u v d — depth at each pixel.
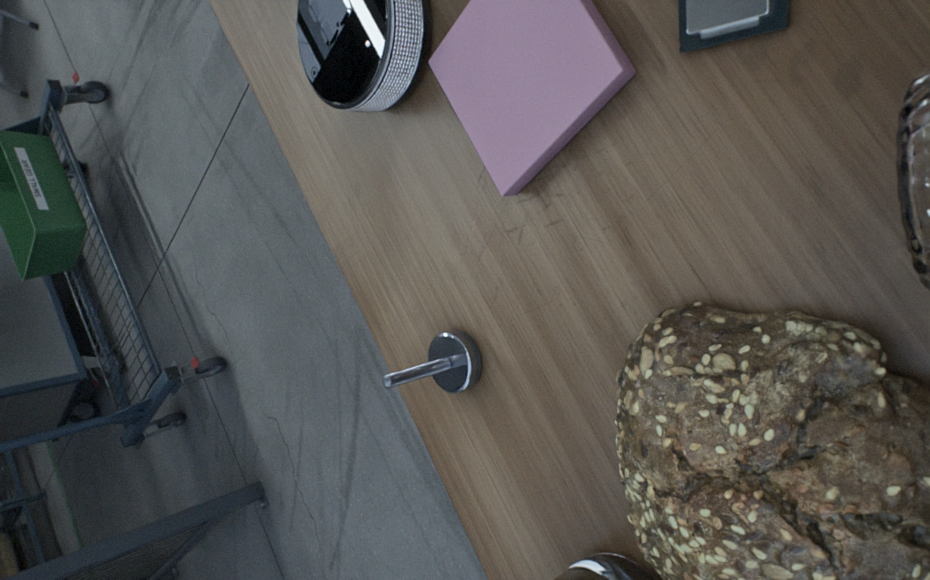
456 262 0.356
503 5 0.297
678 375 0.247
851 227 0.230
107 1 2.577
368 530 1.963
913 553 0.209
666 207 0.272
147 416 2.436
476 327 0.353
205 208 2.327
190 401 2.639
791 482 0.216
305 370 2.065
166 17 2.298
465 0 0.326
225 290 2.323
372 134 0.386
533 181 0.314
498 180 0.313
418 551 1.820
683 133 0.263
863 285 0.230
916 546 0.210
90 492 3.611
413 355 0.391
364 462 1.929
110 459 3.333
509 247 0.330
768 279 0.250
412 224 0.375
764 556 0.223
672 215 0.271
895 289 0.224
